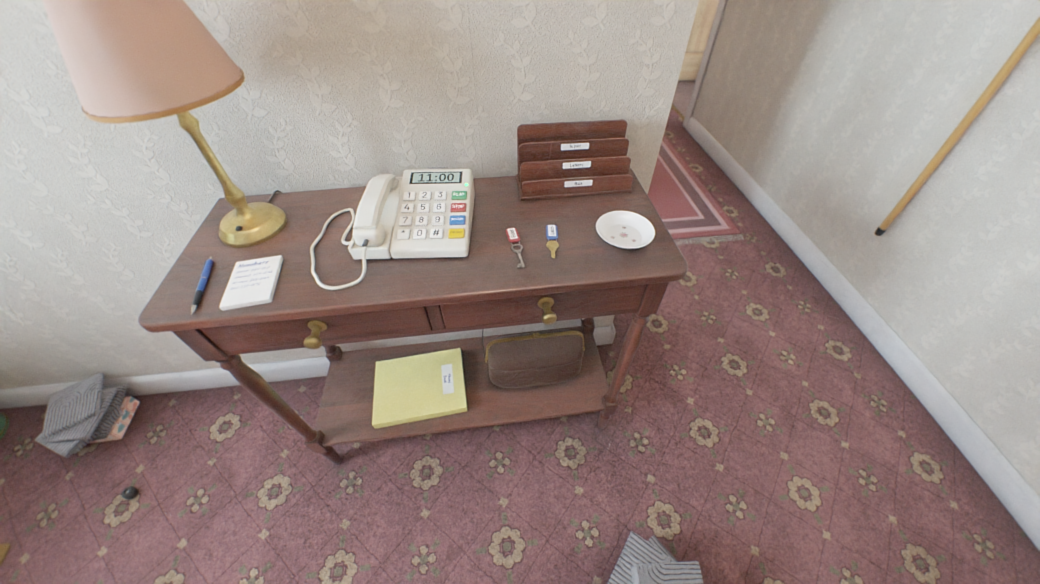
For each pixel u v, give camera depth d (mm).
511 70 744
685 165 2427
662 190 2230
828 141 1654
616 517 1103
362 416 1122
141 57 463
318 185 862
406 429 1098
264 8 613
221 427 1256
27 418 1250
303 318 668
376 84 727
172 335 1148
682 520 1099
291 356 1309
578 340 1096
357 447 1225
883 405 1345
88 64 448
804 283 1750
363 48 679
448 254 688
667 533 1076
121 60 454
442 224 701
